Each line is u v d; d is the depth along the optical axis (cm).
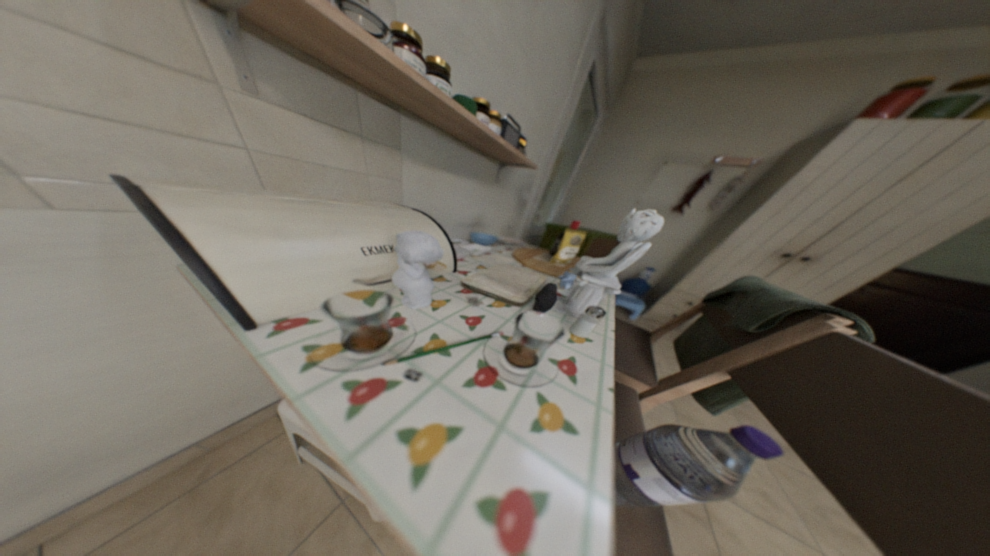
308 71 34.1
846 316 37.5
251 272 22.4
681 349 75.4
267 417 62.5
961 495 17.2
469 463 15.7
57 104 21.9
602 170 192.1
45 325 27.8
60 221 25.1
